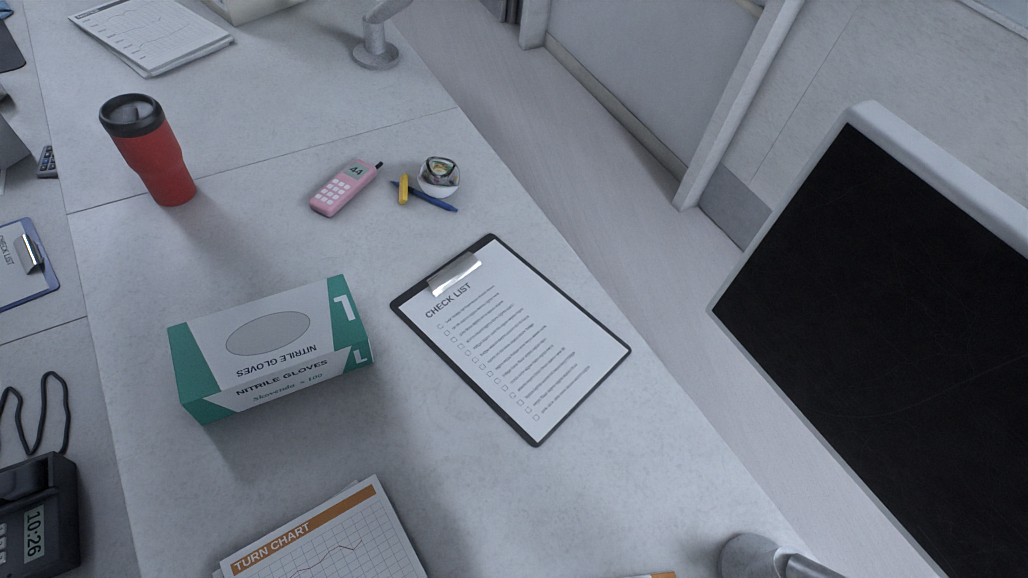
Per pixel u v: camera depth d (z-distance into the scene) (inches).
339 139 41.91
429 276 35.30
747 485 29.91
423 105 45.38
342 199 37.40
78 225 34.46
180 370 26.97
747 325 18.38
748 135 86.44
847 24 67.74
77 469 35.21
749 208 91.62
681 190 97.85
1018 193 59.29
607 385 32.44
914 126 65.54
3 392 37.23
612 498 28.64
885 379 14.64
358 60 47.16
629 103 109.96
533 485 28.55
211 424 28.32
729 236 97.94
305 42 48.57
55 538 30.97
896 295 13.52
